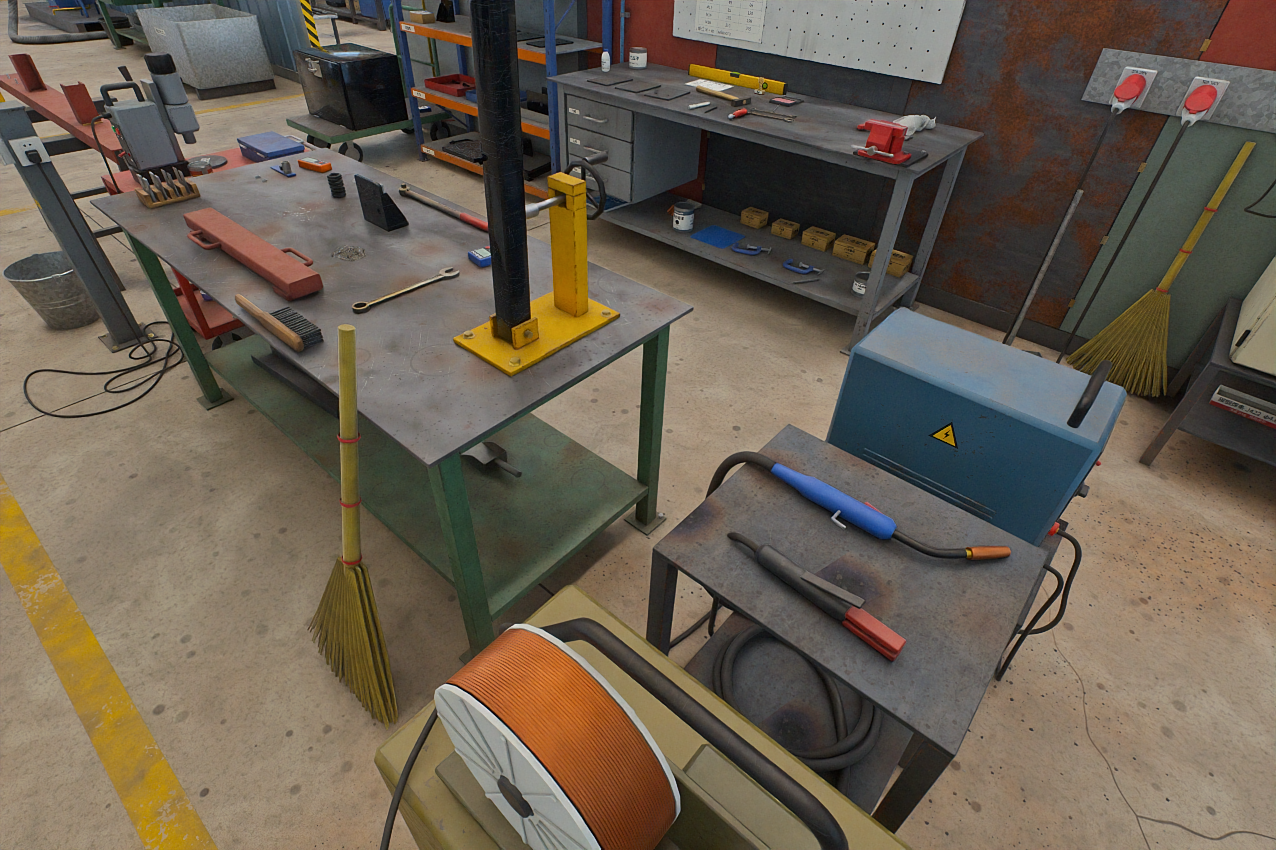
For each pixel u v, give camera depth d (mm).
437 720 890
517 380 1373
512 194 1257
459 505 1343
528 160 4557
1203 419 2369
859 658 917
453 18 4288
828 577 1024
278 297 1612
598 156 1422
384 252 1826
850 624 943
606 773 579
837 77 3120
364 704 1598
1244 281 2490
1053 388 1317
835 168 3335
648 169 3409
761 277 3156
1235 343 2179
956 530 1110
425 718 891
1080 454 1205
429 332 1508
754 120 2838
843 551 1066
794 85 3274
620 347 1485
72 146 2965
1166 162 2296
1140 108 2450
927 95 2904
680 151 3549
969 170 2934
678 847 750
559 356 1448
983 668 911
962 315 3255
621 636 999
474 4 1072
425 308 1593
